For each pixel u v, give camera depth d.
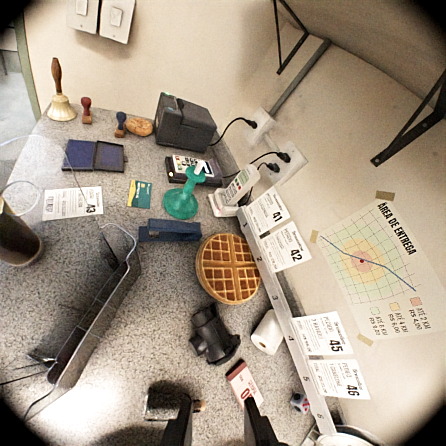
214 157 0.629
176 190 0.424
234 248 0.387
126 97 0.477
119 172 0.362
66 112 0.337
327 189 0.372
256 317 0.357
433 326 0.186
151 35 0.346
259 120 0.489
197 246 0.379
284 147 0.421
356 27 0.185
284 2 0.267
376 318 0.273
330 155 0.359
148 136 0.490
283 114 0.460
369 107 0.273
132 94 0.476
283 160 0.408
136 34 0.330
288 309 0.278
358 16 0.158
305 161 0.398
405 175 0.237
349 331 0.319
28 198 0.223
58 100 0.303
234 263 0.368
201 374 0.237
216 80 0.536
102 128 0.403
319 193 0.390
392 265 0.258
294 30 0.382
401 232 0.246
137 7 0.275
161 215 0.370
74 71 0.339
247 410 0.071
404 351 0.219
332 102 0.337
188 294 0.308
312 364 0.229
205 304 0.314
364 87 0.273
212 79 0.528
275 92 0.476
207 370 0.246
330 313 0.220
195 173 0.327
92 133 0.375
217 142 0.590
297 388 0.299
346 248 0.337
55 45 0.262
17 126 0.437
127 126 0.441
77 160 0.305
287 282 0.381
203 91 0.560
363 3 0.128
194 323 0.261
